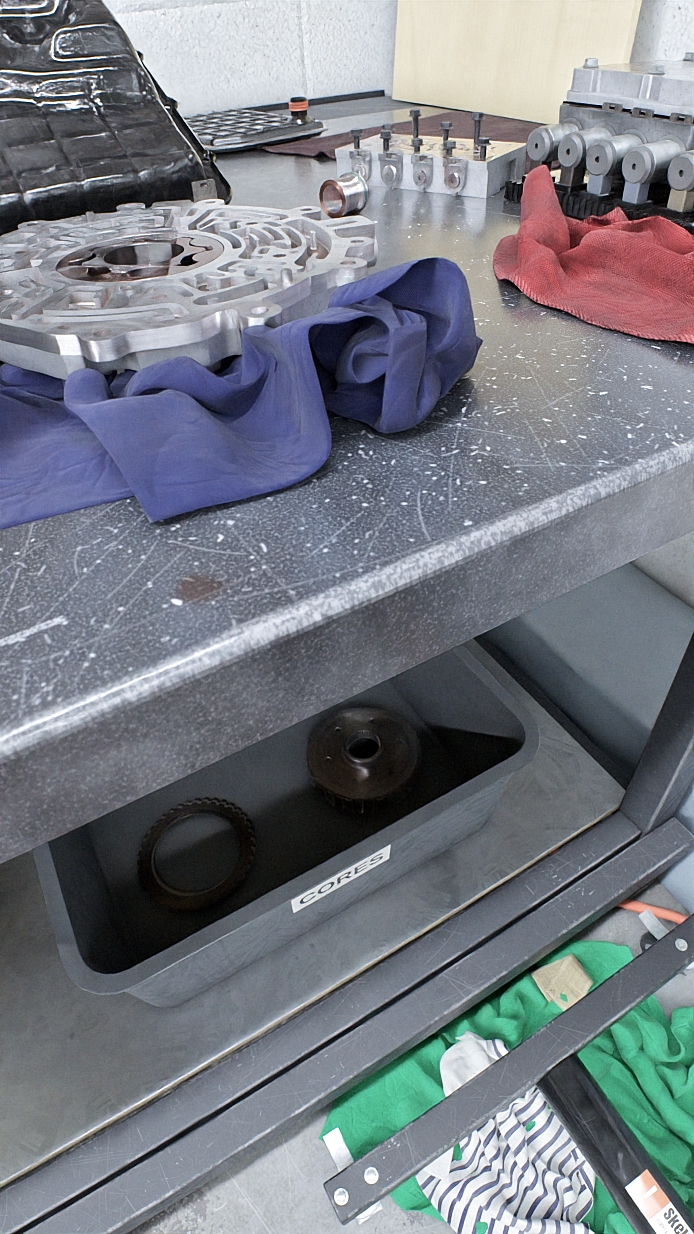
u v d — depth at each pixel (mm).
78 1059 718
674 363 355
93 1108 684
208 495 272
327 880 714
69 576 251
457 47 969
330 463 298
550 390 338
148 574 250
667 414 316
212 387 306
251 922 644
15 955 800
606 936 976
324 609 236
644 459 289
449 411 327
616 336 382
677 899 997
